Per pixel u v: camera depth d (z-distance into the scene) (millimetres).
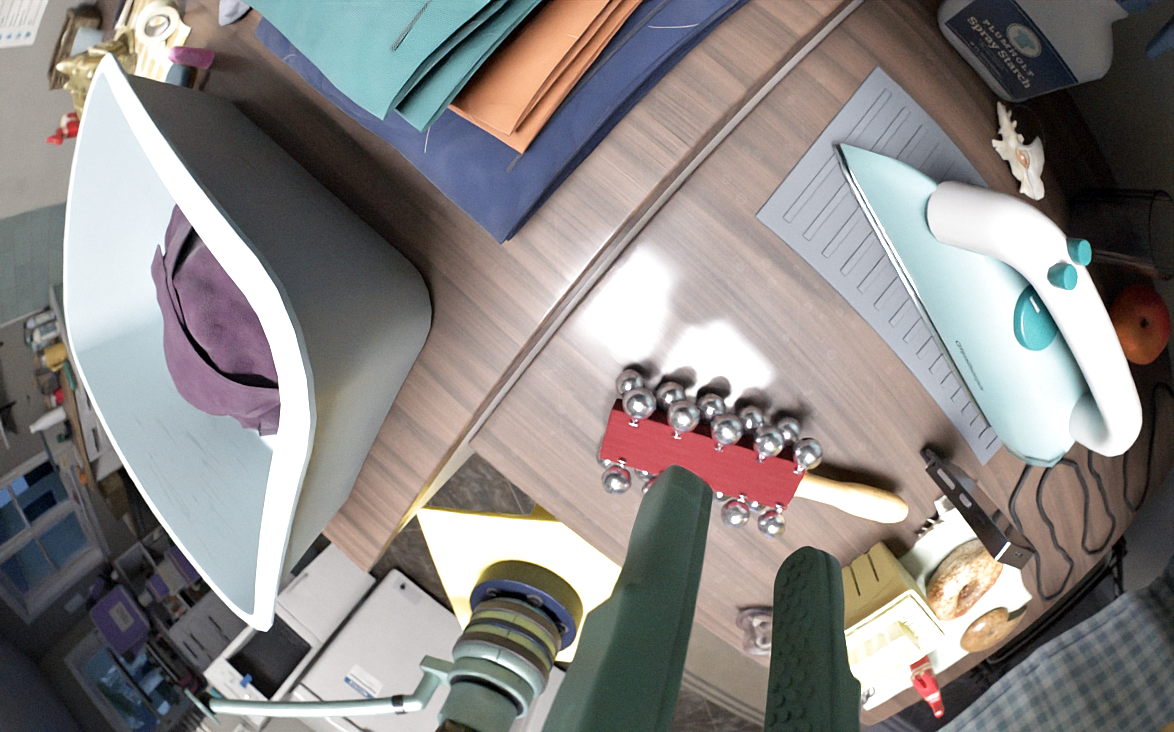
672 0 126
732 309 284
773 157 241
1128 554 410
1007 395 202
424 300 219
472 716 388
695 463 291
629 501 356
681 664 59
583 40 121
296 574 1806
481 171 167
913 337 259
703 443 284
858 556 334
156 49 181
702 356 300
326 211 187
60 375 831
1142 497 229
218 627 2468
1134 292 154
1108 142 134
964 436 273
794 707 68
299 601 1504
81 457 1041
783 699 72
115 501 1392
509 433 354
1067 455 252
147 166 179
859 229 242
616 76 145
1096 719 149
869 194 215
